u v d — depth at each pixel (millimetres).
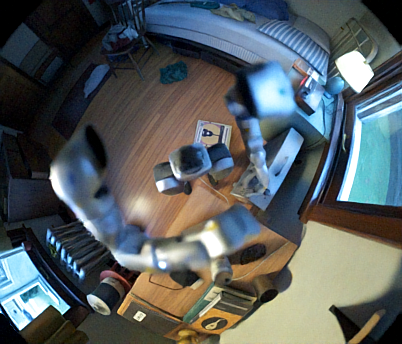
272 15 609
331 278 263
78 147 126
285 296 383
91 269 787
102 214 171
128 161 1253
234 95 253
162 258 199
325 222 416
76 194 136
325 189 547
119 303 780
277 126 848
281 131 867
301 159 882
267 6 549
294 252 512
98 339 347
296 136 723
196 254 185
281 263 488
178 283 457
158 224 1237
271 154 830
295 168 917
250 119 346
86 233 1033
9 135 518
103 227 174
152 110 1267
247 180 507
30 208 666
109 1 384
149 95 1272
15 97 631
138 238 244
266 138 1083
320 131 595
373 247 175
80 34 1029
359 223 263
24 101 883
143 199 1243
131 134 1260
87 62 1299
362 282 146
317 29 563
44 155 1001
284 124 780
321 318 183
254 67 131
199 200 496
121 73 1283
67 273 665
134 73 1282
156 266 199
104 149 187
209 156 526
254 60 913
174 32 932
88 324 411
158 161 1252
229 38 804
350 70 300
